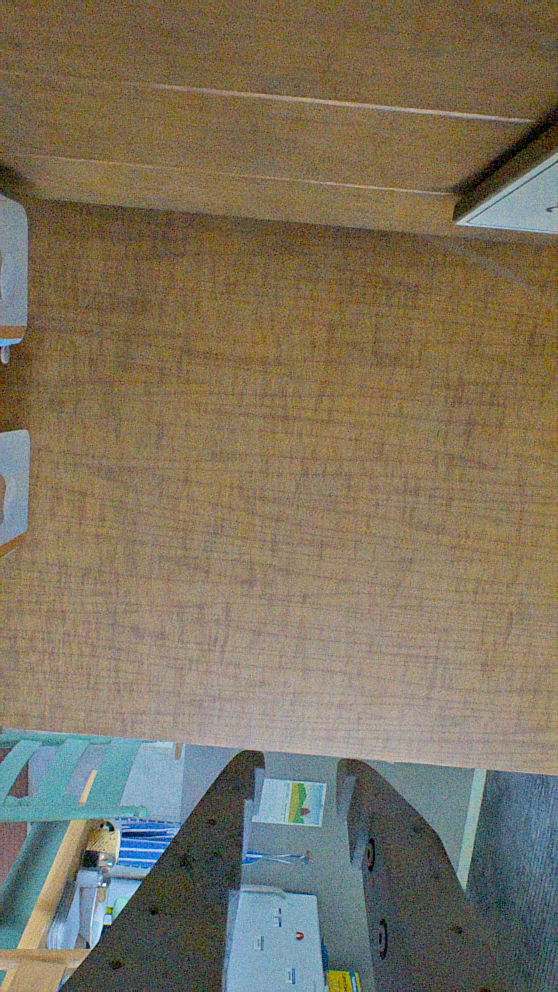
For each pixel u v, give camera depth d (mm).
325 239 519
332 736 605
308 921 3770
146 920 96
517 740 604
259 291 527
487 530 565
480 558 570
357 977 3968
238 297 528
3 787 1583
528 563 570
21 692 599
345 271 524
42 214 517
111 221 518
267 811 3882
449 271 523
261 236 519
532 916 3101
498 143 298
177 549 571
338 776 141
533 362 536
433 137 298
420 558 570
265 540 568
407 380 540
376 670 592
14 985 1075
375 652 588
